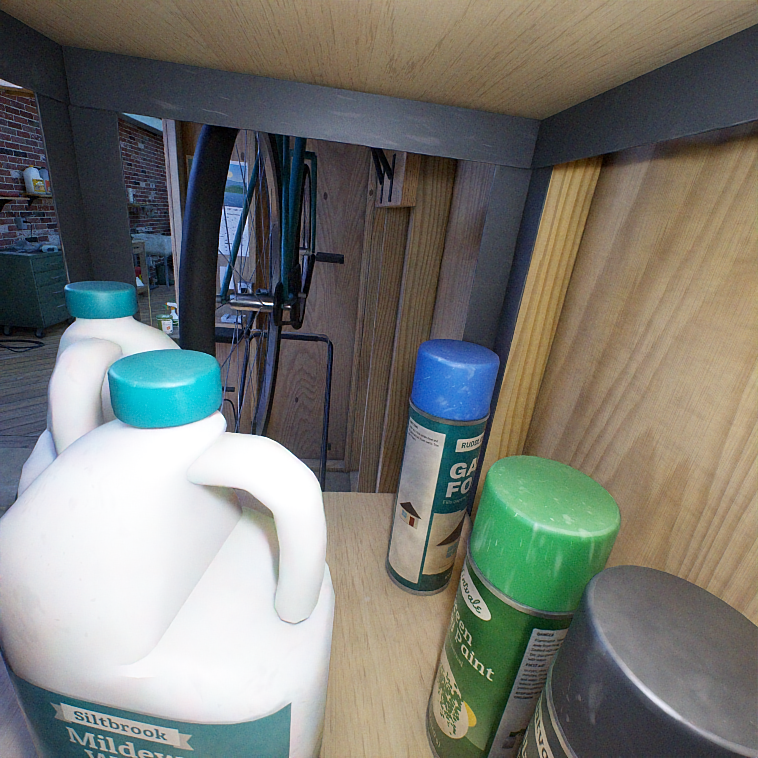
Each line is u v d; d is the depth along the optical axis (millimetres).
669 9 169
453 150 356
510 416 520
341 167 2072
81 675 147
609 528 175
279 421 2586
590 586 145
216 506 189
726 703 112
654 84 227
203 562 183
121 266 369
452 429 301
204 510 177
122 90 317
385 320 1691
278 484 152
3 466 2371
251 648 164
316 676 178
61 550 137
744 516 255
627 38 197
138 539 144
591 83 258
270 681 160
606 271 400
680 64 210
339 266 2257
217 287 2236
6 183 4320
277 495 151
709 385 285
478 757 230
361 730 264
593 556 174
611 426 379
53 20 258
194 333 441
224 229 2127
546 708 153
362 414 2482
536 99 301
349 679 292
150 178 7560
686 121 204
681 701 111
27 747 238
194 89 322
